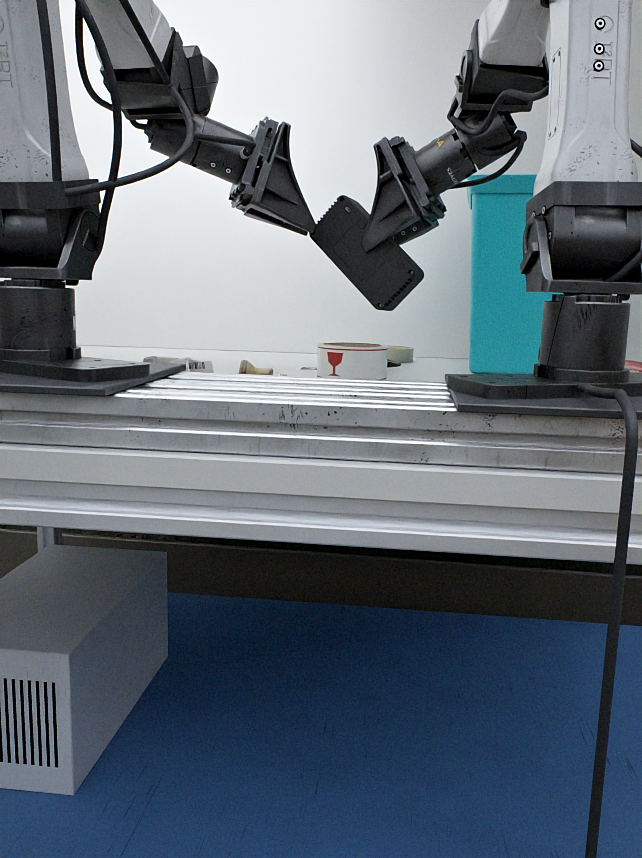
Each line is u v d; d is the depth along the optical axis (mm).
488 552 529
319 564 1683
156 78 747
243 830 867
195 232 1460
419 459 525
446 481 513
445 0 1340
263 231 1445
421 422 520
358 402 533
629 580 1591
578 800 935
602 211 559
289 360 1310
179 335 1499
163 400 539
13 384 534
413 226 935
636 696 1185
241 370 1005
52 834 852
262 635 1361
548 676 1240
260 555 1699
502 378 566
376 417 523
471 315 1154
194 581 1733
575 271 569
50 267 627
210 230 1456
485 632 1397
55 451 542
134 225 1471
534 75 793
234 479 530
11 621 968
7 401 552
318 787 946
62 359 617
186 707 1119
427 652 1313
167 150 839
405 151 873
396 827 879
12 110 575
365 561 1667
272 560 1697
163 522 553
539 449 514
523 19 726
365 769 984
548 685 1211
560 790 953
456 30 1346
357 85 1381
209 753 1009
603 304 543
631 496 441
